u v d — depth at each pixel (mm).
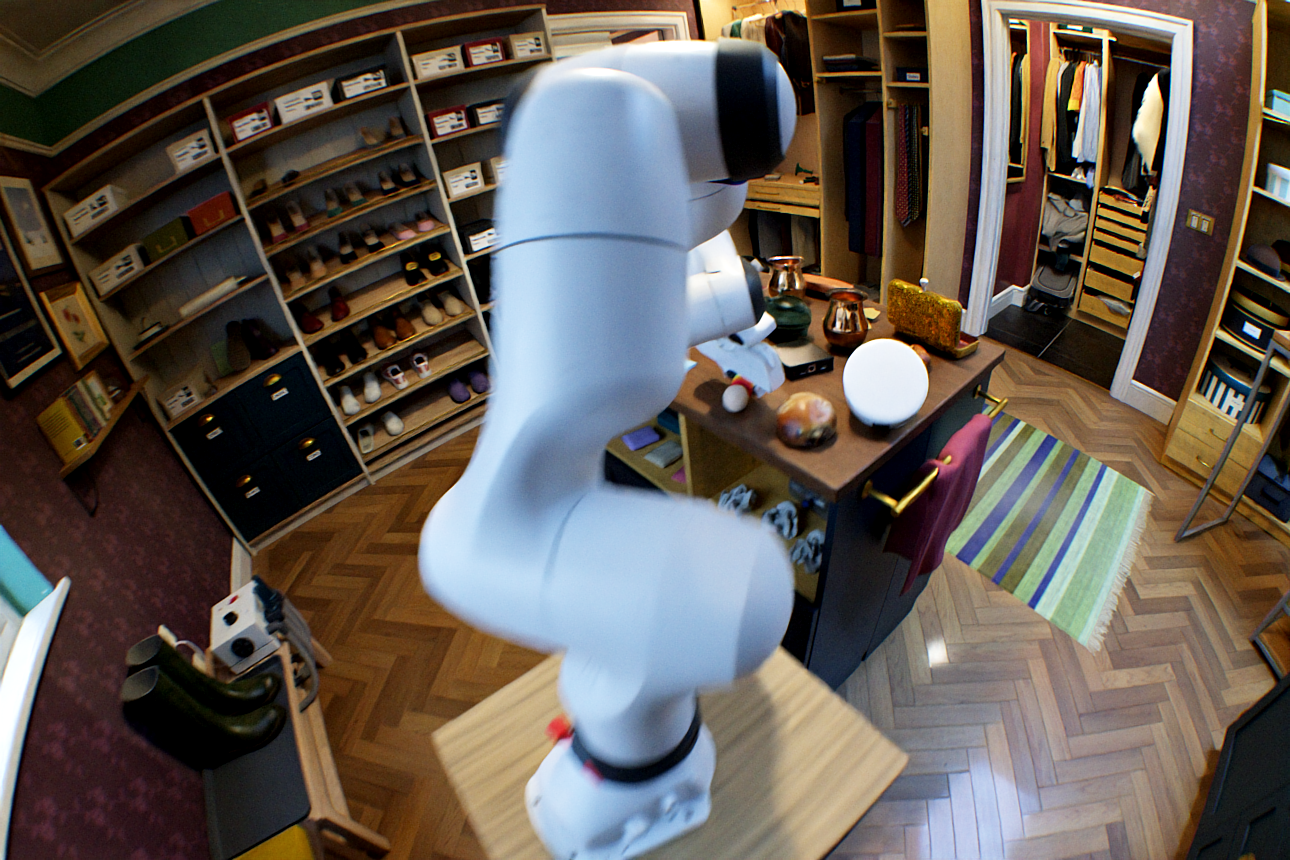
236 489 2169
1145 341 1810
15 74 603
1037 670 1238
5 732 473
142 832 712
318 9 1447
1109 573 1383
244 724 1115
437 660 1707
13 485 724
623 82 203
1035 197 2529
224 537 2158
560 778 477
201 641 1477
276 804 1003
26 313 870
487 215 2554
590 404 248
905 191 2274
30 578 732
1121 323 2536
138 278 1500
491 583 300
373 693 1636
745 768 529
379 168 2087
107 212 1207
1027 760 1062
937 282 2533
